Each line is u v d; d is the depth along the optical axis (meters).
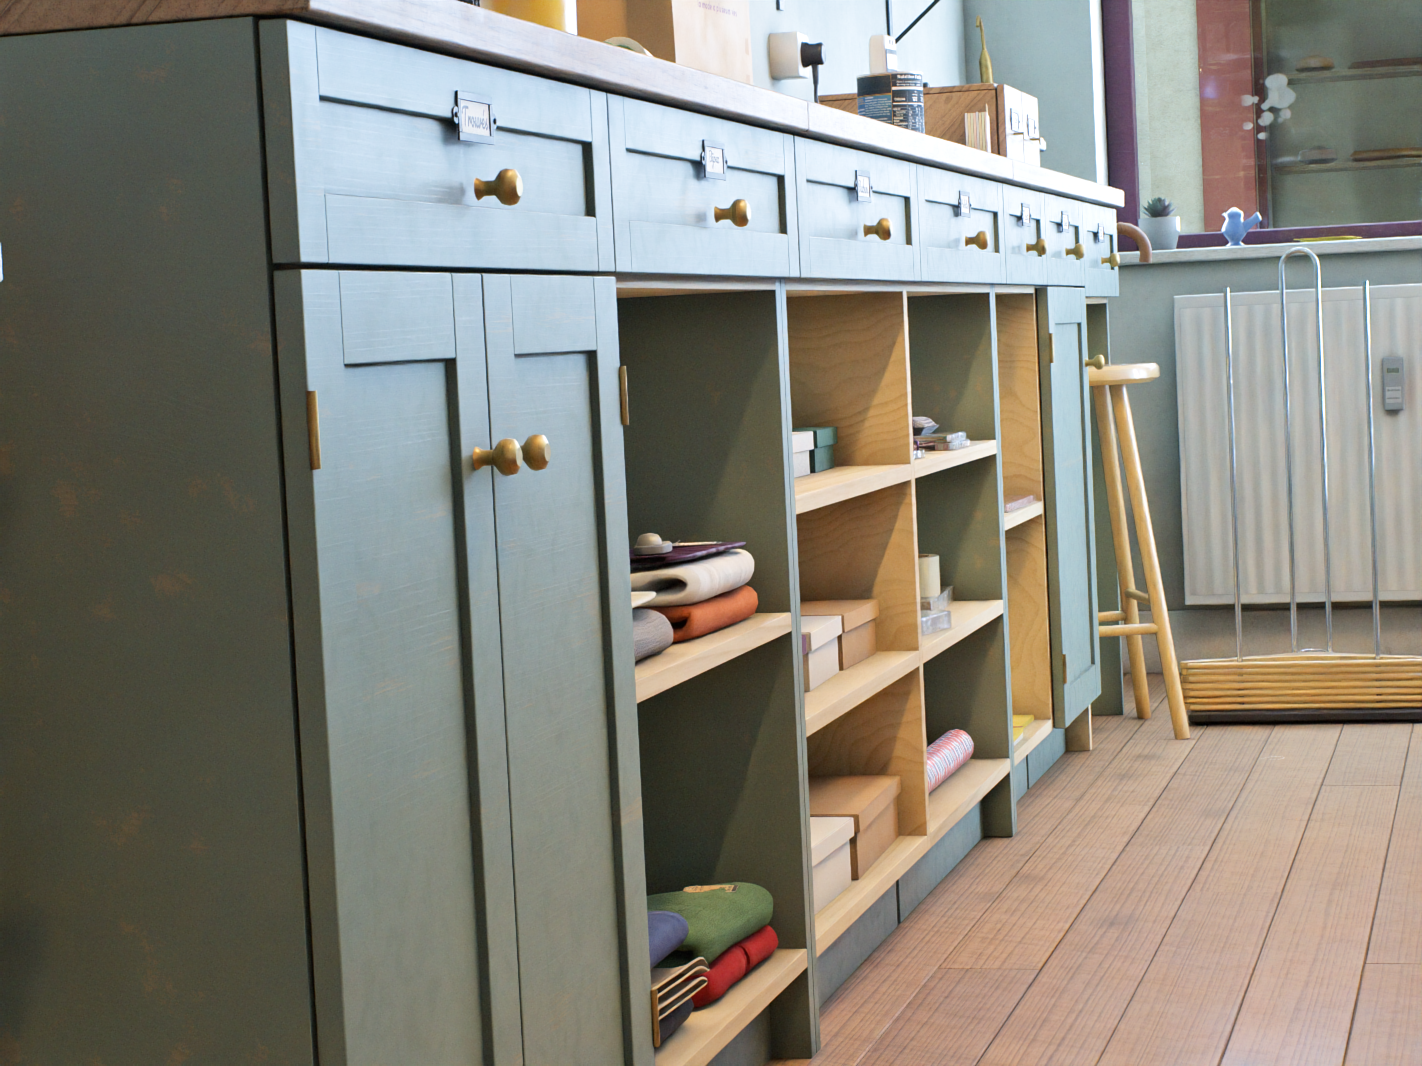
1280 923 3.311
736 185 2.567
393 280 1.746
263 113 1.611
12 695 1.677
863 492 3.097
